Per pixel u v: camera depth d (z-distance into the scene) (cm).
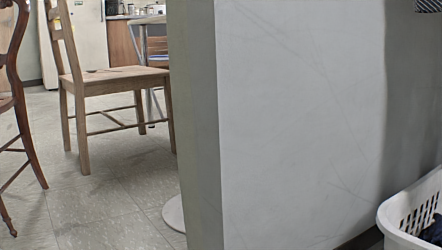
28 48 381.0
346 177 63.4
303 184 56.7
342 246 71.3
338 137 58.4
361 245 77.1
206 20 41.6
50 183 125.8
